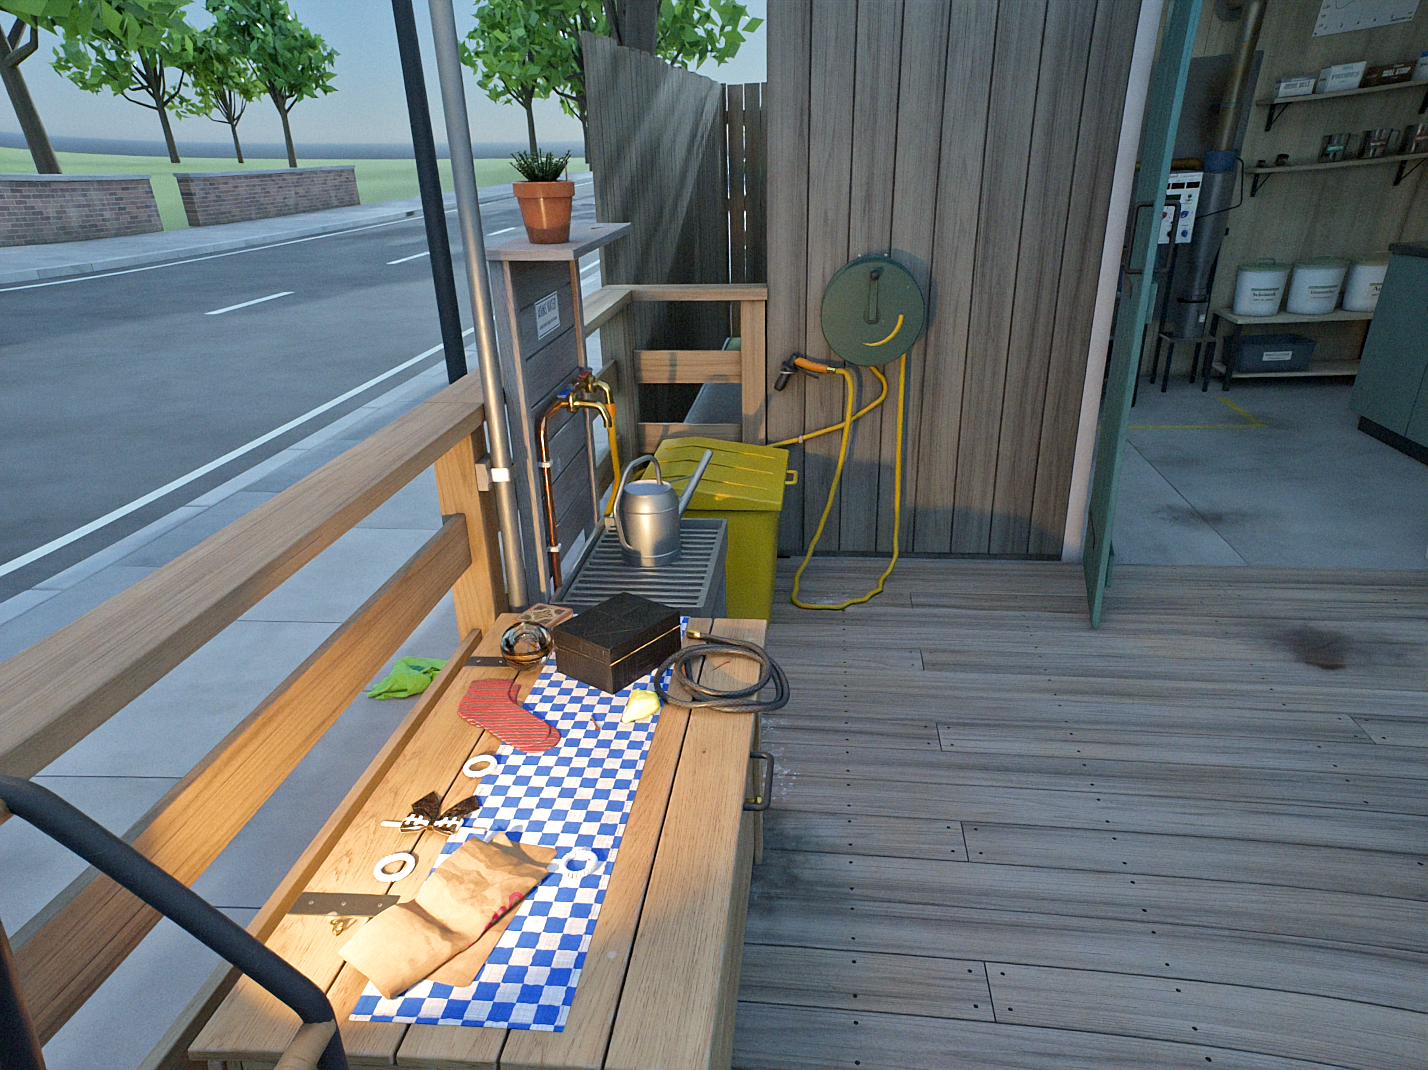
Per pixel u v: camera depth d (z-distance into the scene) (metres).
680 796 1.542
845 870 2.252
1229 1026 1.873
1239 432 5.297
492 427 2.060
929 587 3.628
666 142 4.981
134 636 1.110
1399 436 4.915
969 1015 1.890
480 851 1.397
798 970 1.993
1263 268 5.868
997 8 3.138
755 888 2.205
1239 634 3.246
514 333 2.129
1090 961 2.005
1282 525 4.090
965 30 3.160
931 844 2.327
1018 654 3.151
